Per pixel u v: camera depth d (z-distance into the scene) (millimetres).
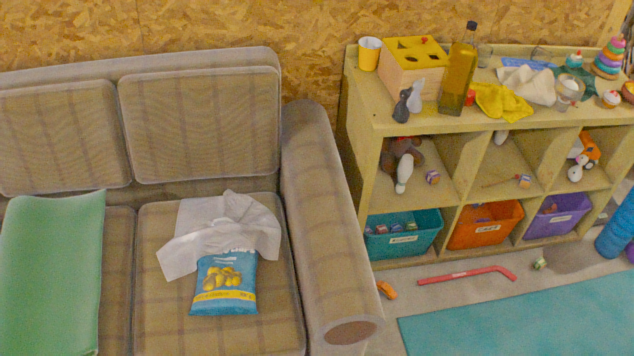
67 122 1424
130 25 1476
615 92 1608
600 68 1743
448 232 1911
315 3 1547
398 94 1493
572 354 1792
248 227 1564
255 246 1495
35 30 1406
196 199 1663
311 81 1779
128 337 1347
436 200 1774
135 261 1504
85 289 1338
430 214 2011
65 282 1360
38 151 1472
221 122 1548
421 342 1814
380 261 2017
